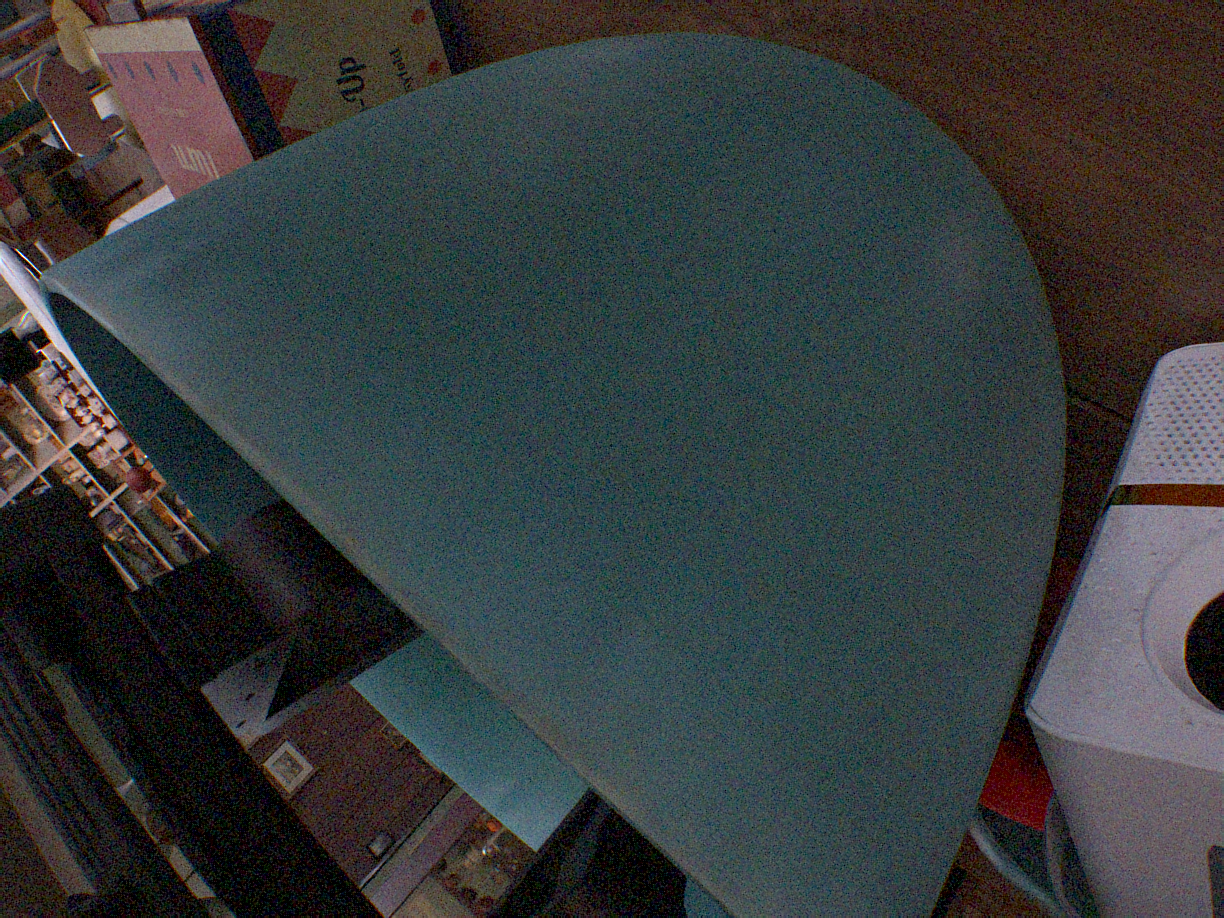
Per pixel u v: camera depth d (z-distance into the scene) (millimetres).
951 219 169
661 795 90
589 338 113
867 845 110
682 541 103
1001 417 154
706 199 137
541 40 336
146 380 248
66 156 4220
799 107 167
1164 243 222
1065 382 283
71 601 106
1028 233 253
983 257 170
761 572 108
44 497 113
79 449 5589
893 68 245
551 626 92
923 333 144
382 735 4719
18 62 1305
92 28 320
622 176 136
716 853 92
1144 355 252
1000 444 152
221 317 105
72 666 120
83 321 194
